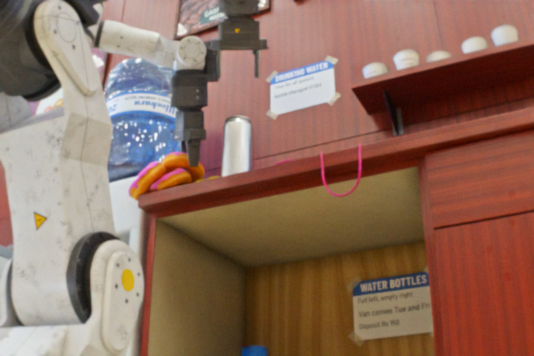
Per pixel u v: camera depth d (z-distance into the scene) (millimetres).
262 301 1628
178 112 1398
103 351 749
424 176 1100
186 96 1376
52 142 799
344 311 1512
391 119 1675
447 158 1071
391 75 1551
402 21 1785
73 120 801
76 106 804
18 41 754
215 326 1487
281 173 1201
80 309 763
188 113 1377
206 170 1908
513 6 1628
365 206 1287
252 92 1945
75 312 768
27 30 759
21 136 821
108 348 753
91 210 841
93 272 771
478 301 949
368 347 1446
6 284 806
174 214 1335
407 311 1431
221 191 1263
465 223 1016
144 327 1256
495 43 1495
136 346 1290
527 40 1406
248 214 1328
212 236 1455
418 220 1361
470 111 1573
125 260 817
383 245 1514
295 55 1923
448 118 1595
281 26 2000
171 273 1365
